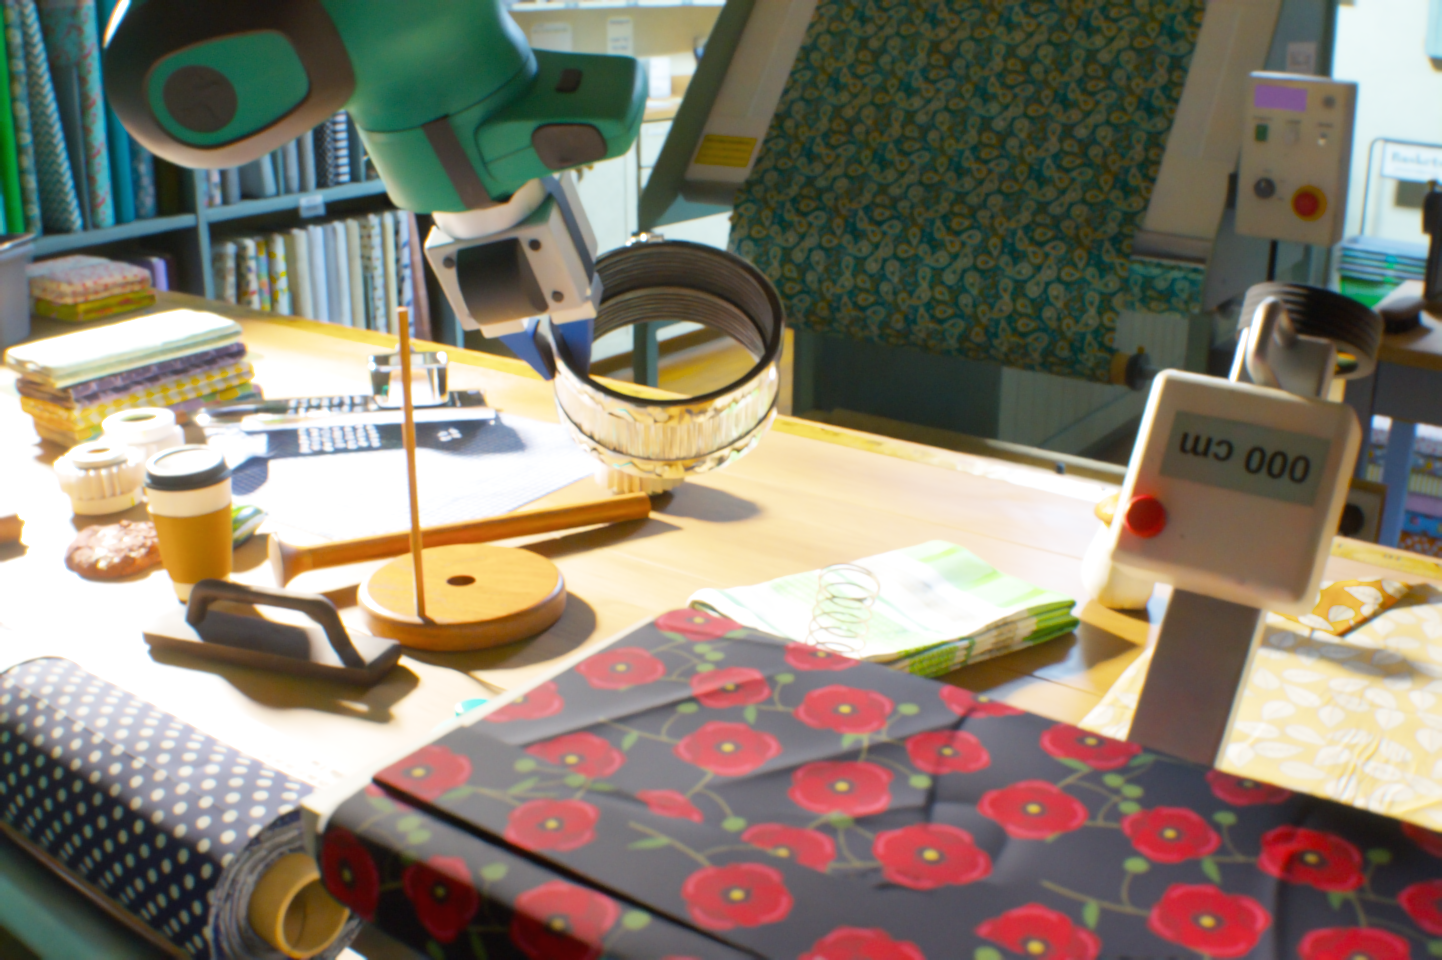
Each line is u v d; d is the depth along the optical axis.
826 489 1.289
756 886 0.349
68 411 1.375
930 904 0.344
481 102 0.621
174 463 1.033
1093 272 2.530
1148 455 0.576
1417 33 5.523
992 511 1.238
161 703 0.891
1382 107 5.702
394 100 0.615
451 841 0.372
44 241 3.201
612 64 0.659
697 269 0.797
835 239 2.832
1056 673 0.951
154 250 3.664
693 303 0.818
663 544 1.166
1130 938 0.330
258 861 0.560
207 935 0.544
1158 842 0.368
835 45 2.993
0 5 3.007
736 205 2.966
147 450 1.311
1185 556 0.557
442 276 0.697
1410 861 0.354
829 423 3.485
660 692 0.448
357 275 4.033
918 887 0.350
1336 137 2.166
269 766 0.612
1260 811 0.379
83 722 0.632
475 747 0.413
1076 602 1.011
